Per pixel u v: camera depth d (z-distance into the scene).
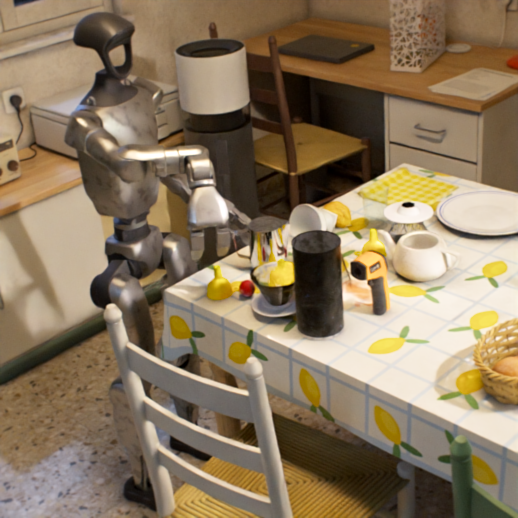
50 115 3.354
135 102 2.302
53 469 2.859
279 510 1.723
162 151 2.076
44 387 3.242
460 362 1.874
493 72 3.494
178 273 2.557
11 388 3.251
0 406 3.163
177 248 2.548
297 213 2.382
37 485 2.800
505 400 1.742
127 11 3.693
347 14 4.282
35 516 2.684
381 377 1.848
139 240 2.429
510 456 1.641
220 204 2.054
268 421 1.616
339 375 1.883
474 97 3.266
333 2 4.313
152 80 3.872
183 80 3.226
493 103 3.257
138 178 2.095
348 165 4.609
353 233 2.402
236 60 3.193
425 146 3.455
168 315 2.230
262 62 3.431
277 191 4.553
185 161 2.097
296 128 3.988
